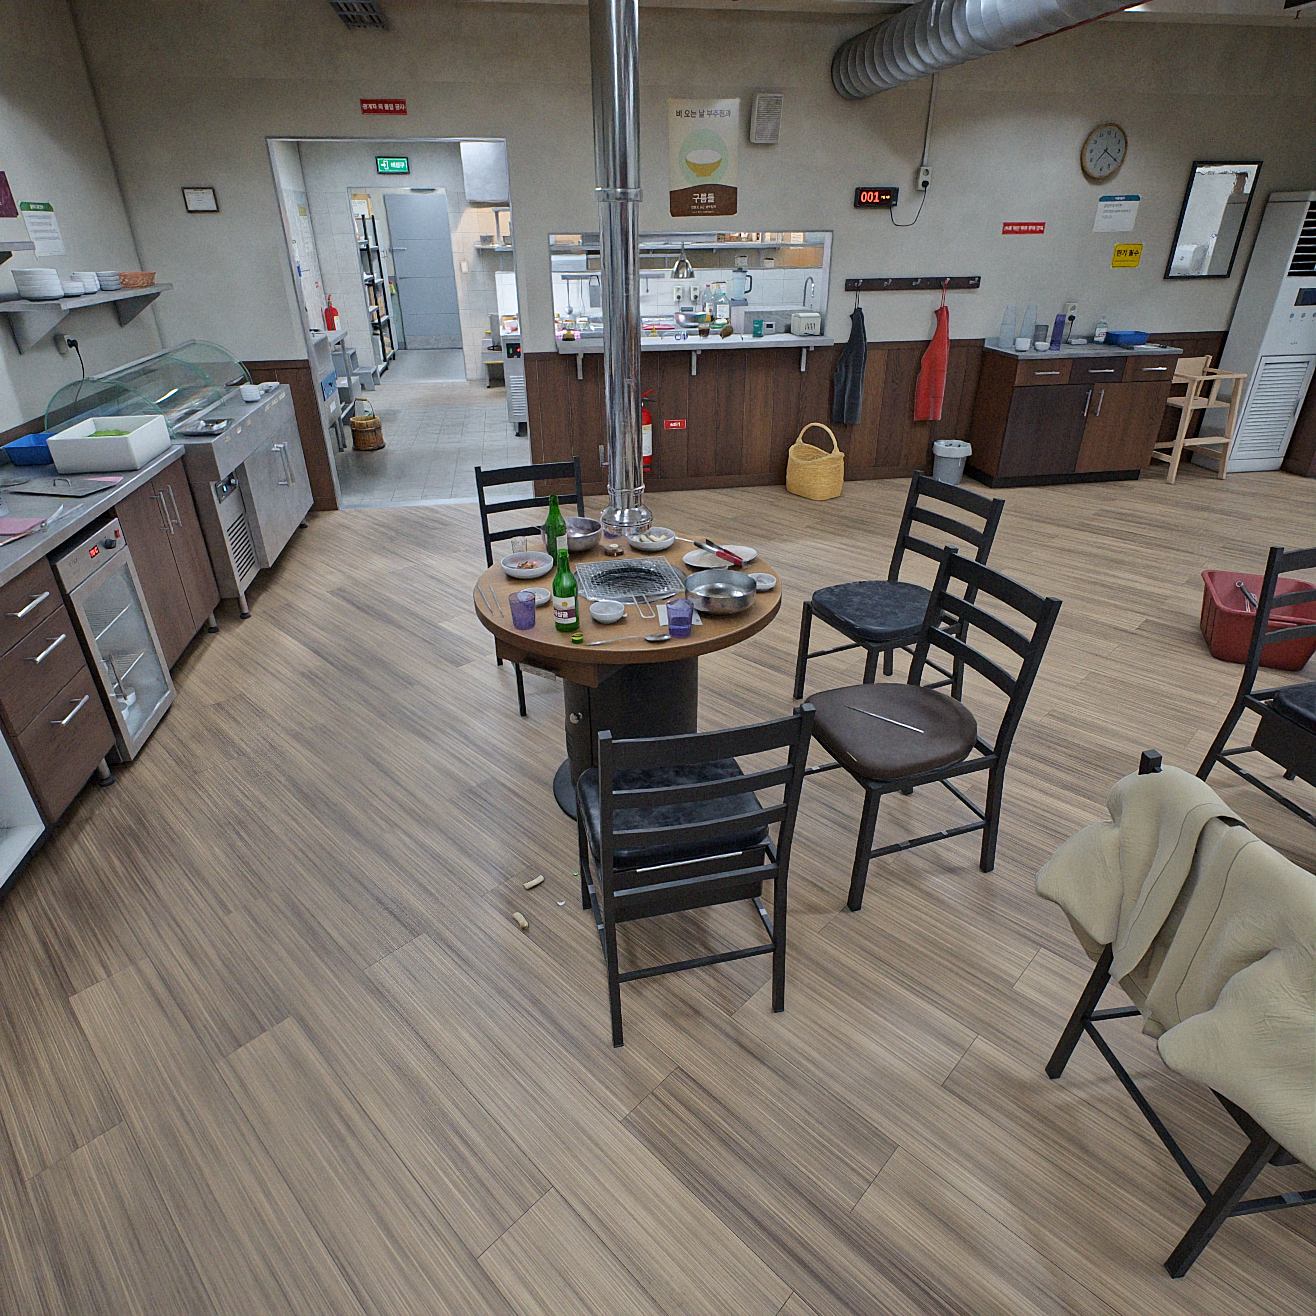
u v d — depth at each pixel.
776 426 5.707
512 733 3.037
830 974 2.051
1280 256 5.464
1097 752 2.900
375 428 6.842
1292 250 5.383
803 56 4.727
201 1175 1.627
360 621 3.912
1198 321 5.875
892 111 4.933
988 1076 1.803
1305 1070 1.096
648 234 5.052
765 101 4.675
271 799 2.697
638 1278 1.462
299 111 4.450
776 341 5.245
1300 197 5.293
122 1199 1.588
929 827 2.547
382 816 2.615
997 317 5.616
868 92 4.607
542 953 2.117
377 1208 1.570
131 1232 1.535
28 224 3.567
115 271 3.970
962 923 2.197
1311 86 5.272
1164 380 5.585
